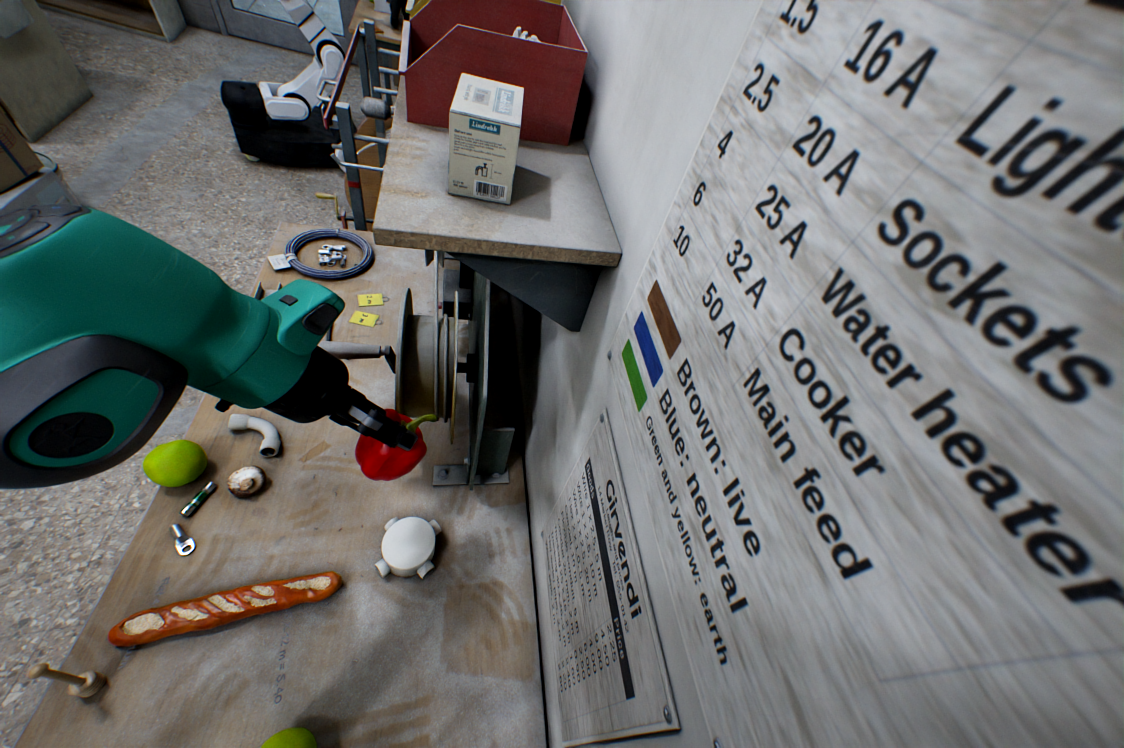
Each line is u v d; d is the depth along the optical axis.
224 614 0.653
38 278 0.299
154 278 0.334
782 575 0.224
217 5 3.639
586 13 0.602
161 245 0.349
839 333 0.196
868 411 0.182
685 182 0.324
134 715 0.605
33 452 0.313
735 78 0.275
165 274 0.339
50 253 0.299
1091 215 0.130
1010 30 0.150
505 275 0.494
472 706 0.659
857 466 0.186
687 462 0.307
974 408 0.150
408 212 0.416
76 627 1.327
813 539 0.206
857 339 0.188
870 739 0.184
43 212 0.313
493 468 0.858
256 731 0.610
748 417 0.249
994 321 0.146
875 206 0.184
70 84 2.733
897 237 0.175
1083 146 0.133
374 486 0.825
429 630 0.703
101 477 1.562
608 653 0.439
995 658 0.147
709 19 0.316
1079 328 0.130
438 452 0.890
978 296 0.150
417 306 1.133
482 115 0.399
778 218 0.233
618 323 0.449
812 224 0.212
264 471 0.807
